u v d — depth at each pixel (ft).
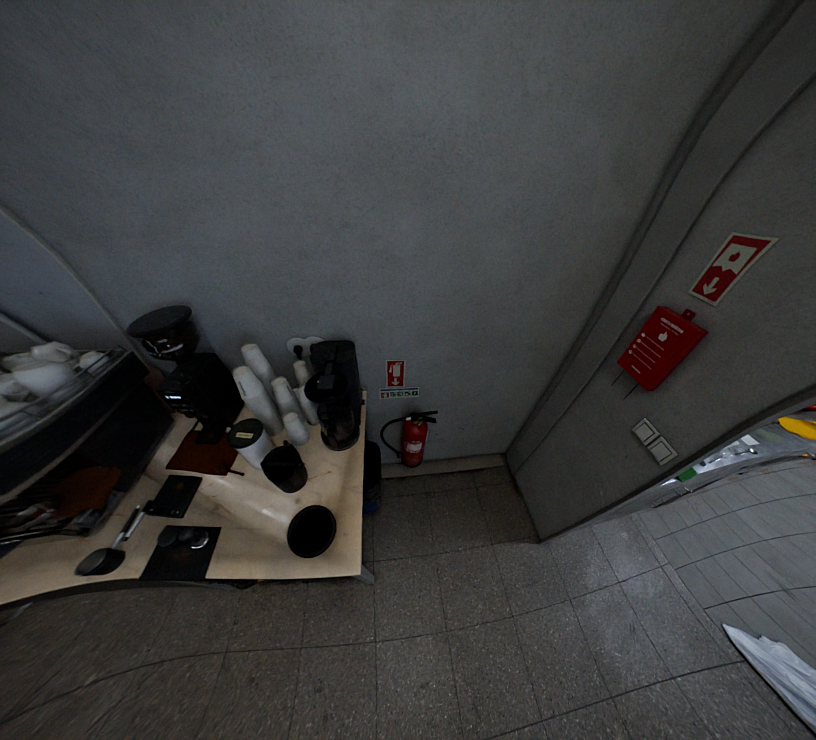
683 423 2.236
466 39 1.492
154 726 2.591
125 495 2.287
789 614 3.745
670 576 4.082
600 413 3.388
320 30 1.381
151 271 2.292
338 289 2.791
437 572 4.280
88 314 2.417
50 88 1.407
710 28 1.578
